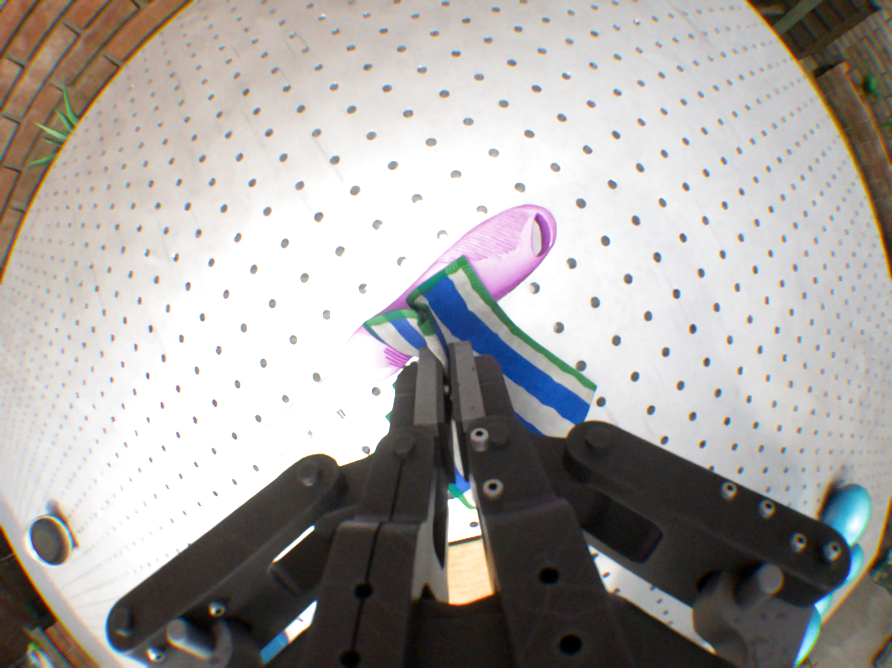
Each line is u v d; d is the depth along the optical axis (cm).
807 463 16.7
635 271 16.6
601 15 15.4
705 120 15.6
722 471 17.0
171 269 17.6
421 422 6.8
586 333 16.9
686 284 16.5
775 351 16.4
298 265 17.2
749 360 16.5
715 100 15.4
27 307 18.8
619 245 16.5
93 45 24.1
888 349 15.3
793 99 14.6
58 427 19.3
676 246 16.4
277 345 17.6
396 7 15.9
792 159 15.2
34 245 18.3
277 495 5.2
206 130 16.9
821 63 69.8
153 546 19.3
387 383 17.4
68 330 18.4
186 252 17.5
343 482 5.7
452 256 14.2
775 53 14.2
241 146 16.9
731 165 15.7
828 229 15.4
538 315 16.9
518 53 15.9
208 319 17.7
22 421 20.0
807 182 15.3
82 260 18.0
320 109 16.6
